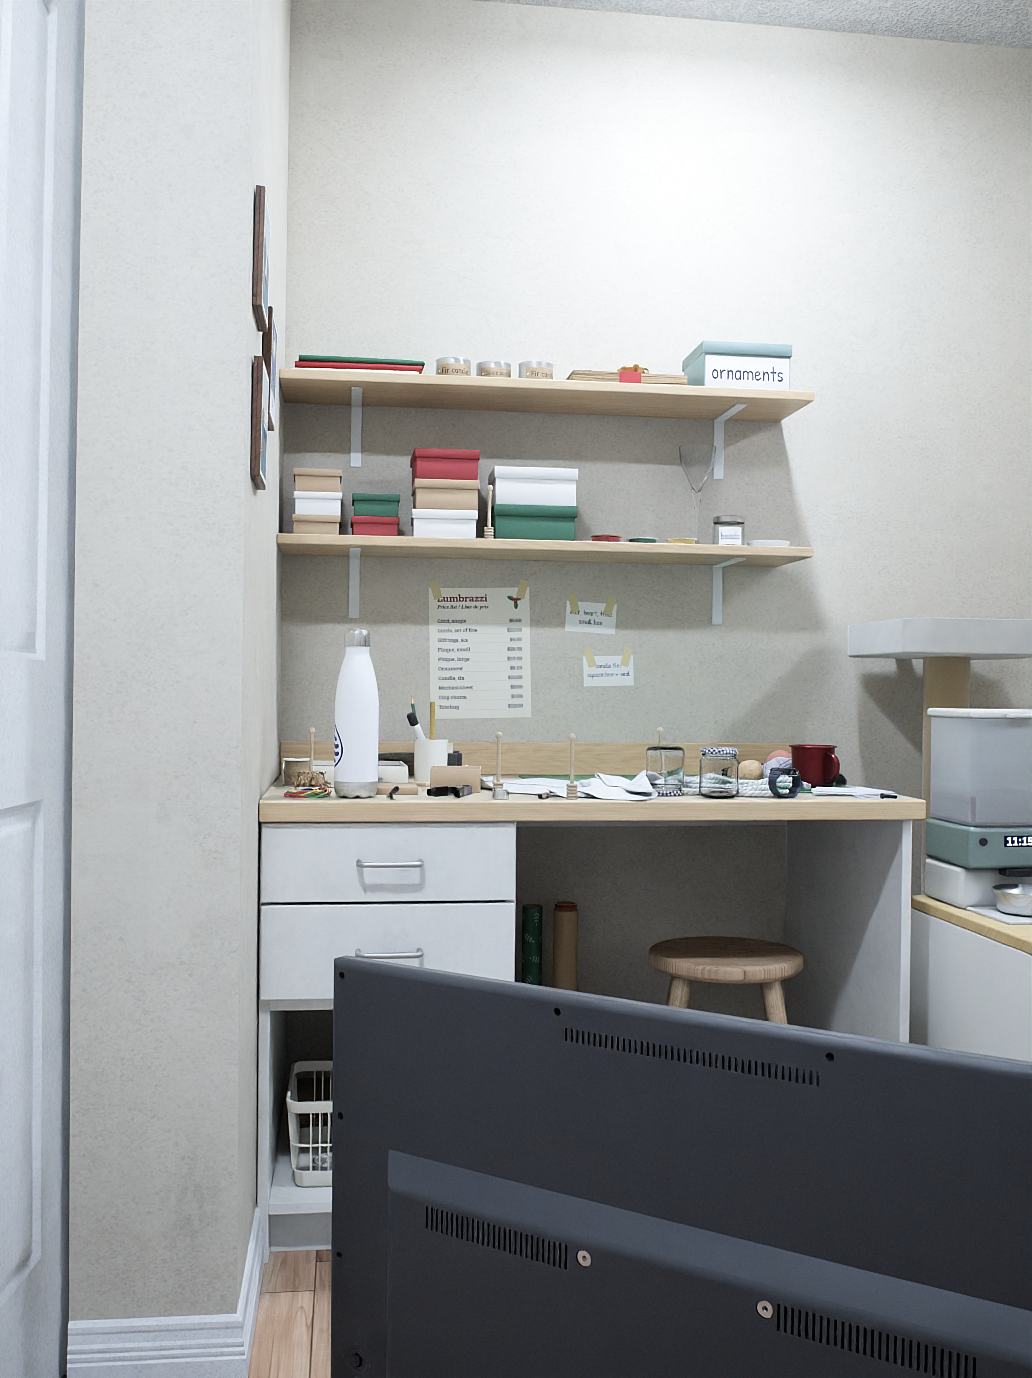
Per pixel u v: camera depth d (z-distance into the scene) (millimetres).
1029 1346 1094
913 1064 1170
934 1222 1158
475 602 2730
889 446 2856
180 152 1706
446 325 2725
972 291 2884
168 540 1703
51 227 1611
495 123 2740
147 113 1701
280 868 2057
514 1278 1370
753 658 2813
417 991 1477
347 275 2697
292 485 2681
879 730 2851
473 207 2733
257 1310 1914
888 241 2857
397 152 2712
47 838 1624
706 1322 1249
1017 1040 2009
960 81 2882
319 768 2389
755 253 2816
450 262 2726
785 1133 1236
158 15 1703
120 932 1693
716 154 2805
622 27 2778
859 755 2845
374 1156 1509
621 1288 1300
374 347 2705
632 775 2712
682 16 2789
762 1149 1248
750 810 2149
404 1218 1450
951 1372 1122
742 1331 1228
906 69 2864
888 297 2857
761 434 2817
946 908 2272
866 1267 1191
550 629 2753
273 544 2372
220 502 1712
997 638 2469
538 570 2750
